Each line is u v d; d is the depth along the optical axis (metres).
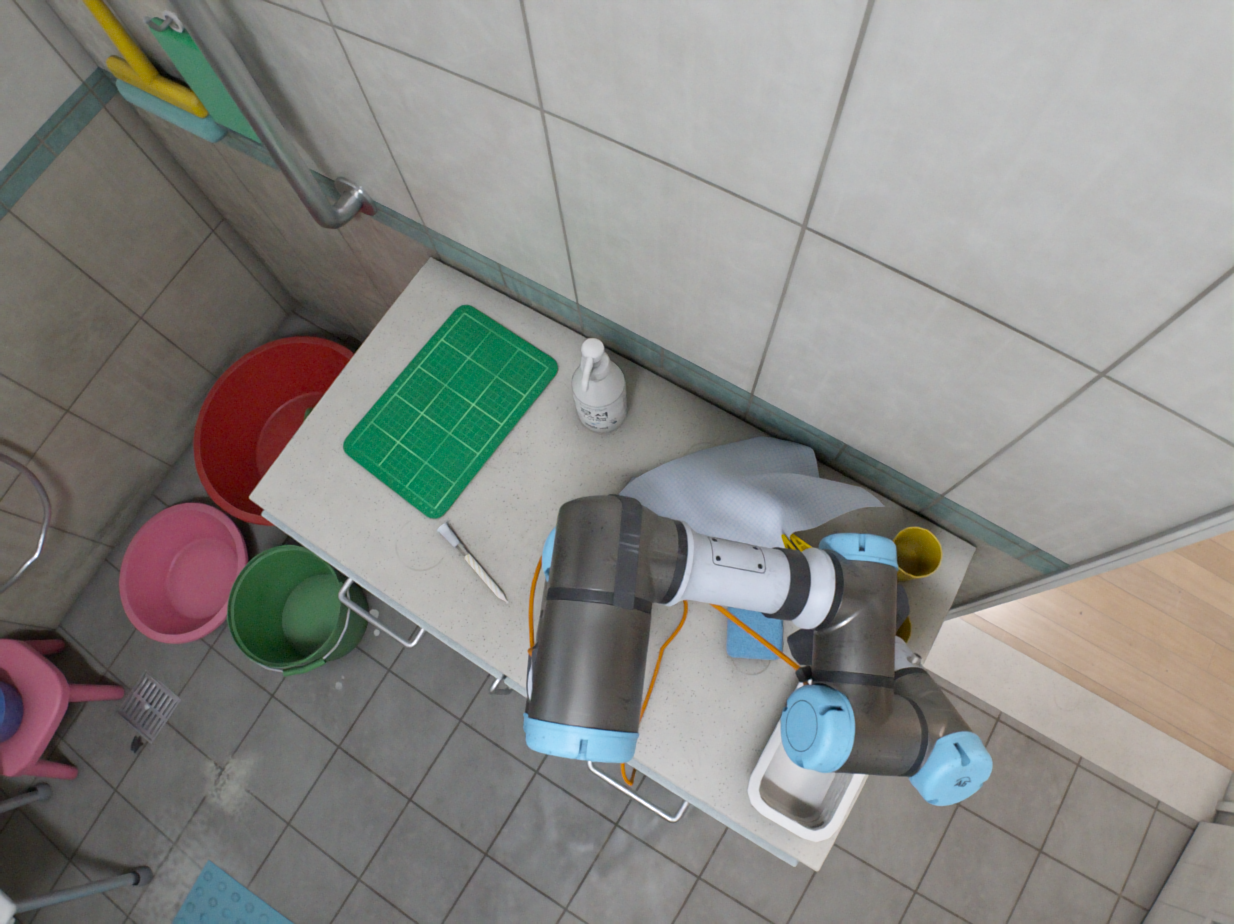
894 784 1.509
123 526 1.796
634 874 1.487
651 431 0.981
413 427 1.001
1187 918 1.262
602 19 0.506
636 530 0.506
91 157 1.263
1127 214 0.402
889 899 1.435
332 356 1.789
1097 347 0.506
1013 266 0.490
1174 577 1.605
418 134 0.798
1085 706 1.527
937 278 0.545
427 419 1.004
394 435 0.999
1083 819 1.453
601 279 0.863
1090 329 0.496
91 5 0.867
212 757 1.614
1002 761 1.506
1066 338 0.518
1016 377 0.589
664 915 1.457
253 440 1.848
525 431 0.992
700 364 0.913
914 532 0.866
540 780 1.561
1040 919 1.396
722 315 0.779
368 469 0.986
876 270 0.578
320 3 0.672
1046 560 0.831
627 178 0.660
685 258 0.723
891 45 0.400
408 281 1.273
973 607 1.081
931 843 1.465
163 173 1.420
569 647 0.480
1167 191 0.373
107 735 1.642
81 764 1.622
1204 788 1.447
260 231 1.540
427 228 1.016
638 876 1.485
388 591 0.933
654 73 0.526
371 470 0.985
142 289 1.515
